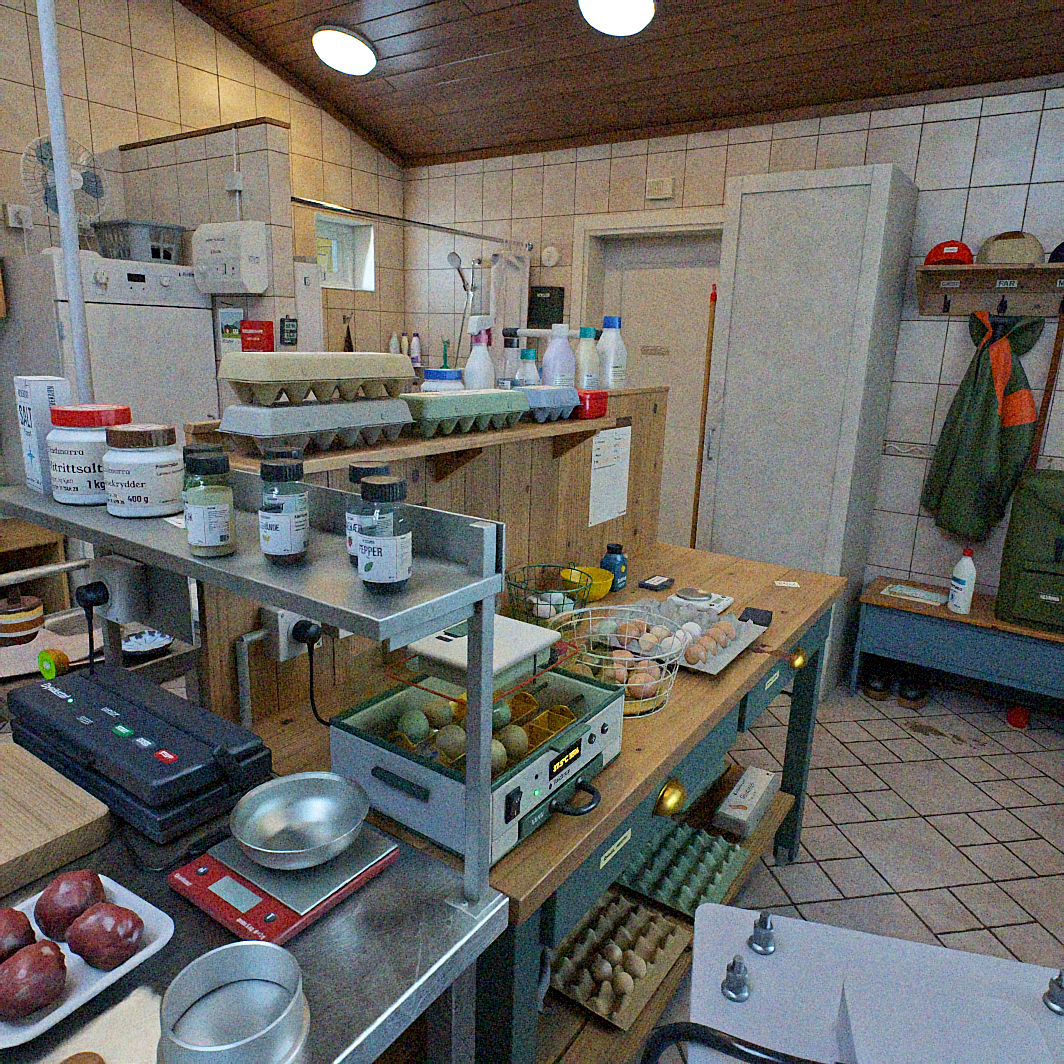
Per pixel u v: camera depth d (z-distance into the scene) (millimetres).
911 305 3279
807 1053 705
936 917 2062
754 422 3202
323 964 746
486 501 1654
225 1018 677
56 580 2974
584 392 1698
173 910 808
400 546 671
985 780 2729
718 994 766
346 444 1175
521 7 3103
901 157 3202
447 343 4733
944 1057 640
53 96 1026
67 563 1692
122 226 2973
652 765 1151
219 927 787
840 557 3095
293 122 4025
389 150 4566
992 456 3081
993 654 3001
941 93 3071
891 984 712
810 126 3377
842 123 3304
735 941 834
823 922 2031
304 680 1311
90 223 3077
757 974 792
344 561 779
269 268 2934
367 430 1201
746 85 3310
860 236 2853
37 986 663
